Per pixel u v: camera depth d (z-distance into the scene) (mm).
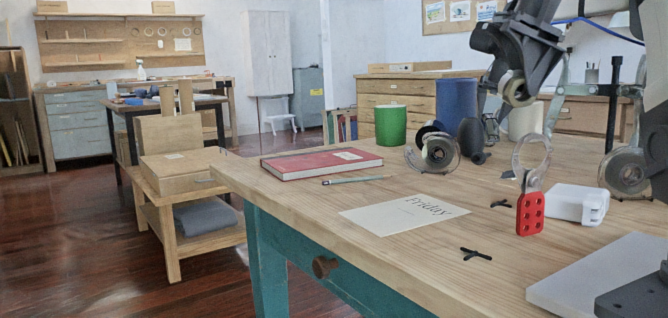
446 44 3795
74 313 1791
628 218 538
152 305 1829
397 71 3422
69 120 4535
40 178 4263
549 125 898
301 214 619
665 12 345
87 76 5270
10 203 3443
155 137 2528
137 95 3426
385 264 464
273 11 6123
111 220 2927
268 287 956
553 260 439
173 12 5532
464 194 668
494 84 975
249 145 5533
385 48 4485
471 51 3581
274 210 696
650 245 424
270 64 6212
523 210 492
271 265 953
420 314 517
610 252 414
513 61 700
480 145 893
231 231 2177
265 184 781
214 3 5961
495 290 388
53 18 5005
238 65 6262
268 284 955
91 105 4625
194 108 2662
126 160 3354
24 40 4888
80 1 5124
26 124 4976
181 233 2157
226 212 2232
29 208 3285
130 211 3102
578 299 337
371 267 487
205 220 2166
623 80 2644
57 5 4861
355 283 632
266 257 944
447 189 698
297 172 801
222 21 6053
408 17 4139
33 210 3230
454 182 736
